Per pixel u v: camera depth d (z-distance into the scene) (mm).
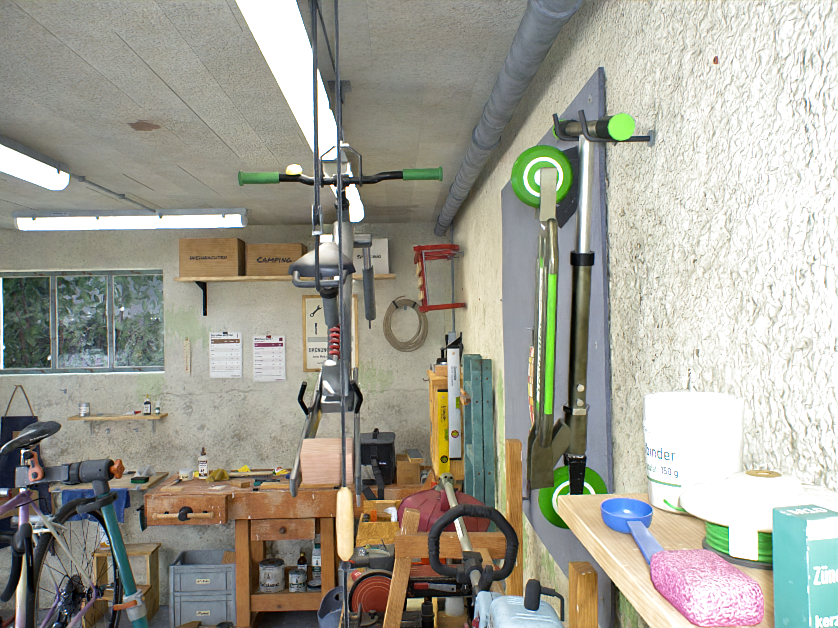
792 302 665
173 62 1761
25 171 2561
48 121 2256
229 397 4759
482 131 2097
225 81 1910
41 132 2382
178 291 4760
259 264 4519
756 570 503
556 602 1716
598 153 1239
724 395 691
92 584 2616
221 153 2721
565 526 1548
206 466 4506
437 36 1629
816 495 522
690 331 891
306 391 4772
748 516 497
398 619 1975
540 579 1912
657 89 997
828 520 336
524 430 2051
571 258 1129
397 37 1633
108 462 2357
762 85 712
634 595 488
